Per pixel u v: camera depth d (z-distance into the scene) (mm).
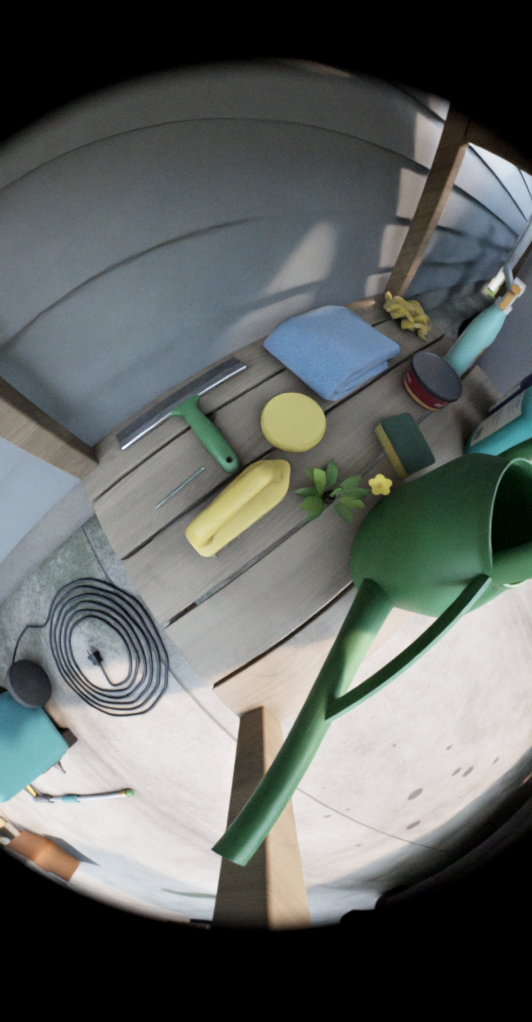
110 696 450
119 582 536
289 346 364
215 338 388
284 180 156
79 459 314
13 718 257
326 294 434
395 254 382
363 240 314
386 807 310
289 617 300
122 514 336
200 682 476
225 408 378
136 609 520
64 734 368
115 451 362
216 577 315
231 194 157
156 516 335
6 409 168
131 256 181
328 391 354
